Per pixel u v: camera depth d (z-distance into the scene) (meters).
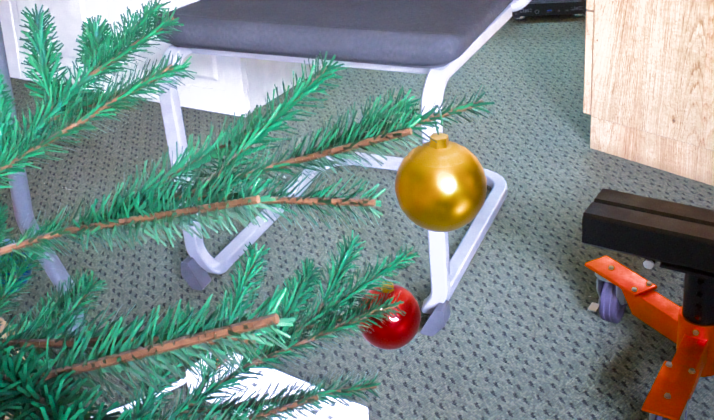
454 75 2.457
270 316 0.392
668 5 1.790
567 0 2.979
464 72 2.474
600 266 1.398
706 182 1.826
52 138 0.679
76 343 0.426
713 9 1.727
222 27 1.406
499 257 1.620
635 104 1.897
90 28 0.860
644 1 1.825
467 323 1.448
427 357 1.376
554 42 2.659
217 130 2.203
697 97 1.795
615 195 1.291
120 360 0.409
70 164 2.071
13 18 2.556
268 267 1.630
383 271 0.885
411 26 1.356
